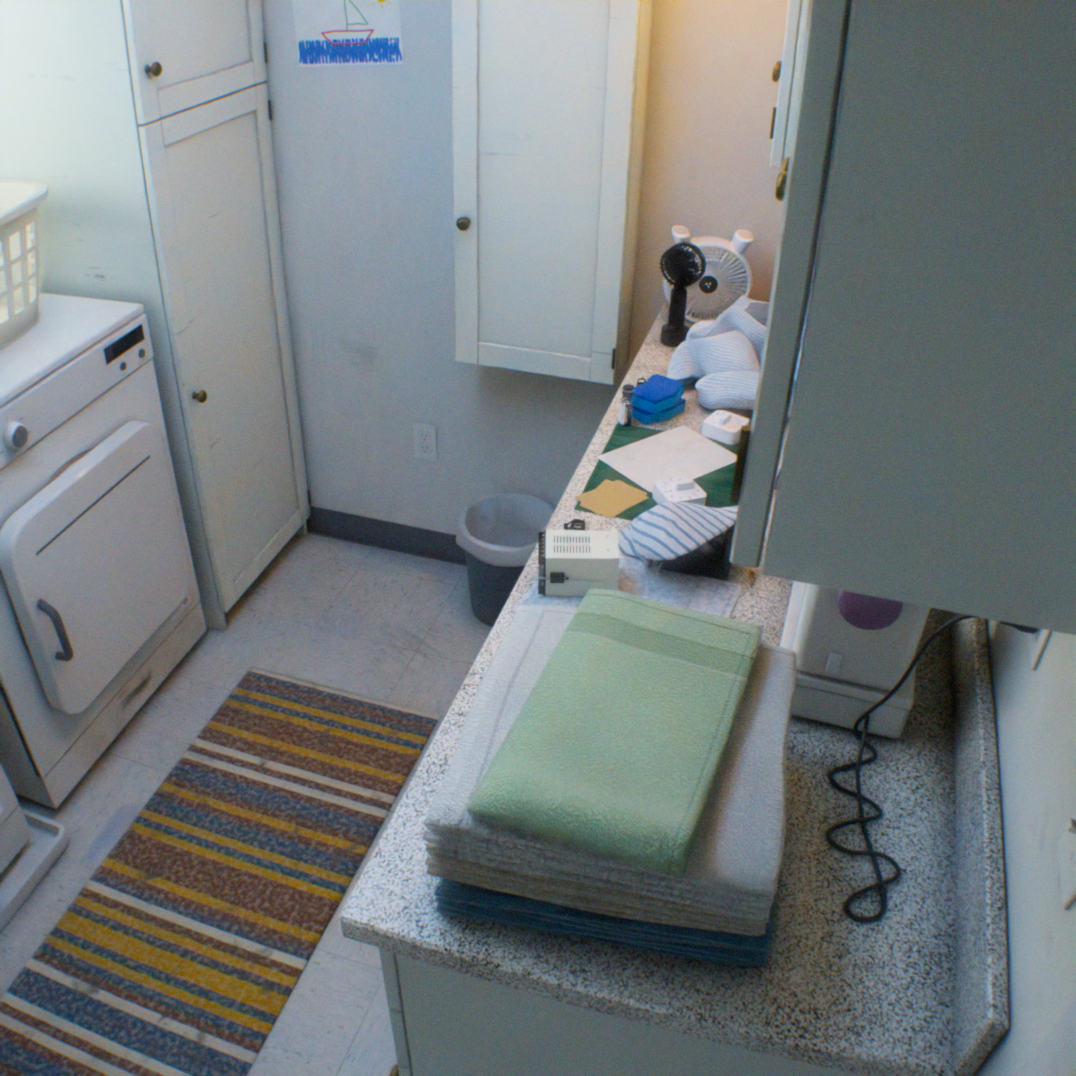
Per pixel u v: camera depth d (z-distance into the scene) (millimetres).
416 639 2711
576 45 1935
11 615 1903
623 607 1103
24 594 1857
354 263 2549
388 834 1061
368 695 2528
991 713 1078
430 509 2924
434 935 958
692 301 2220
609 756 923
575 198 2121
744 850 864
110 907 1965
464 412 2701
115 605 2156
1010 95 421
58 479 1944
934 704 1232
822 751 1167
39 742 2049
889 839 1056
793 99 1462
